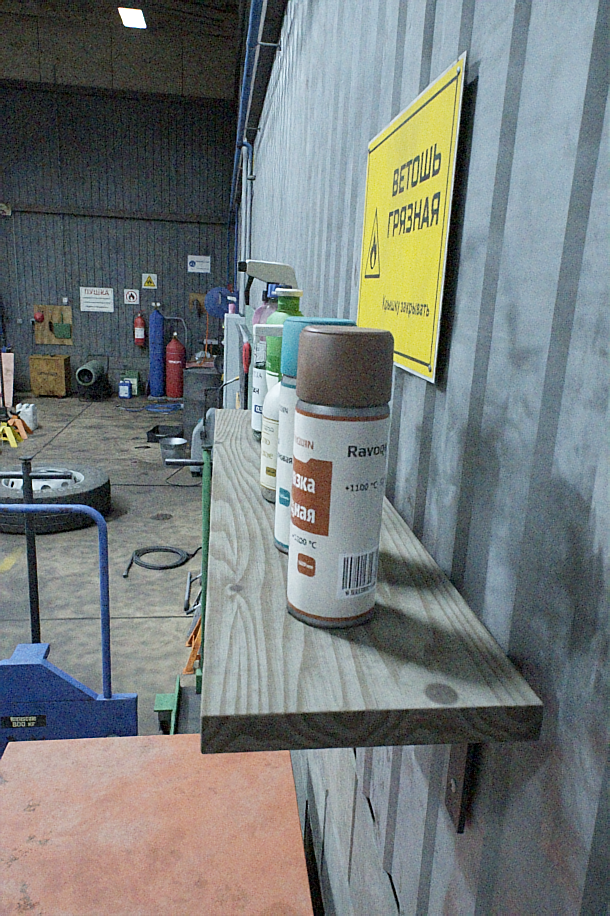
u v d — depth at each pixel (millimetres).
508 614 447
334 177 1218
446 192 576
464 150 565
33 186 9966
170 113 9948
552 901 387
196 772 1278
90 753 1316
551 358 397
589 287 370
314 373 419
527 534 425
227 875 1063
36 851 1092
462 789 496
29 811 1171
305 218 1570
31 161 9880
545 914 395
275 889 1042
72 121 9816
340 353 408
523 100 456
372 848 824
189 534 4988
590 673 349
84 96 9753
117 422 8707
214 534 614
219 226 10416
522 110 457
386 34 844
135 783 1244
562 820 376
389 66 793
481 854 488
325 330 413
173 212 10288
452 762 518
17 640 3451
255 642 433
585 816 353
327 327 437
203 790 1234
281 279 1061
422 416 641
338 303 1157
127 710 2538
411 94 698
